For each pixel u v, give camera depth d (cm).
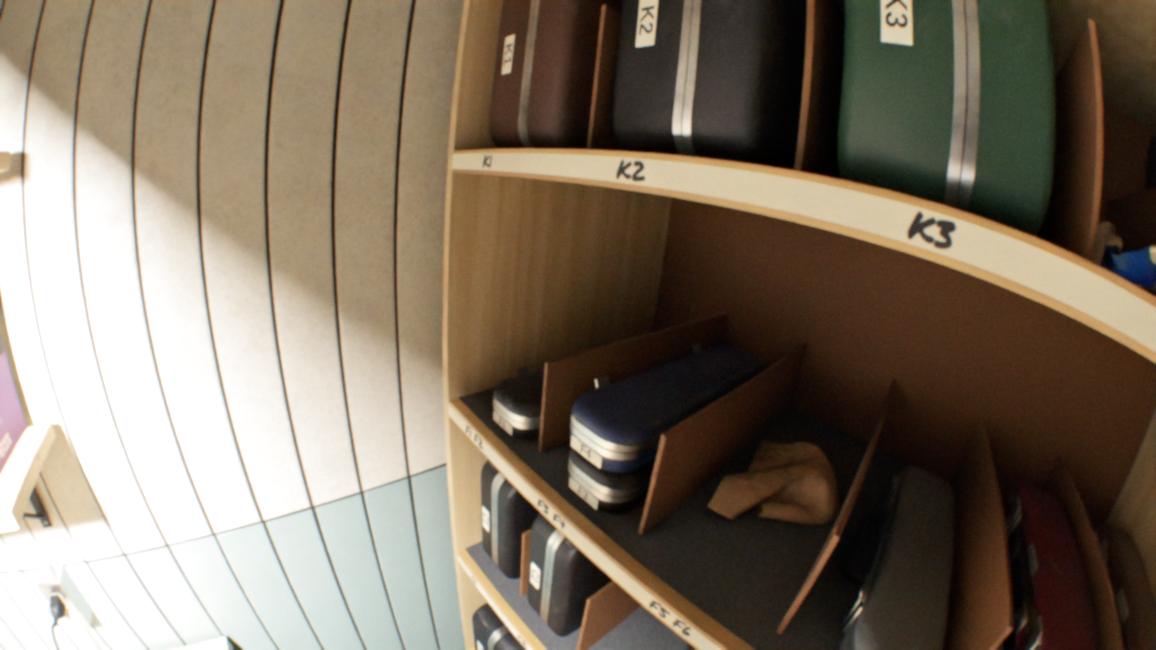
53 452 23.5
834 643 28.5
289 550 57.0
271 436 51.5
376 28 45.1
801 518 44.4
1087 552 16.8
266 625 55.0
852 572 34.4
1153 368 17.1
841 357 66.5
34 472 16.1
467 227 58.8
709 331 80.5
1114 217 21.3
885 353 60.0
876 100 19.8
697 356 63.3
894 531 35.3
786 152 31.2
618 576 39.4
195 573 43.6
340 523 63.6
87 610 24.4
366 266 56.2
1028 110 12.0
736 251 80.5
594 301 82.8
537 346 75.7
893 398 59.3
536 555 59.6
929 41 15.8
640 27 32.2
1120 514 19.2
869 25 18.5
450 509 74.4
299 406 54.0
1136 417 20.0
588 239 76.5
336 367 57.0
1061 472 30.9
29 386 20.0
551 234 70.1
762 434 65.3
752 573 38.0
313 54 40.8
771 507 45.1
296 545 57.9
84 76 18.5
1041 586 16.9
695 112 30.1
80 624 21.4
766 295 76.9
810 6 22.0
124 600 32.2
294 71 40.0
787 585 36.1
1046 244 11.2
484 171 47.8
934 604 24.7
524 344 73.4
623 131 36.4
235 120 36.8
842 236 63.5
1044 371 36.7
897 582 28.3
